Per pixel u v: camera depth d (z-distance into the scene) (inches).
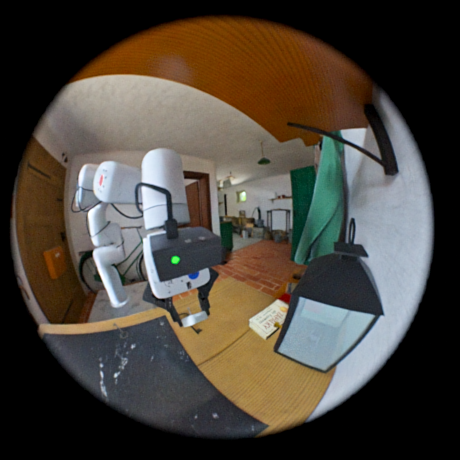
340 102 2.09
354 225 3.62
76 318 18.08
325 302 3.54
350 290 3.01
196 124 49.50
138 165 64.39
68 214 34.75
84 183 7.53
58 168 17.61
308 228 19.05
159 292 5.90
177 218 6.38
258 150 83.75
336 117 3.44
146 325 8.42
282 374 3.56
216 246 4.52
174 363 4.99
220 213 273.94
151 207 6.04
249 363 5.18
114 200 5.94
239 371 4.58
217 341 7.61
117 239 17.04
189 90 25.82
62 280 19.40
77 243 40.55
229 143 73.47
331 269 4.35
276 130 7.05
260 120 6.10
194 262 4.12
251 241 163.42
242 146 78.05
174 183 6.44
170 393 2.26
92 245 48.39
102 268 14.33
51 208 17.30
